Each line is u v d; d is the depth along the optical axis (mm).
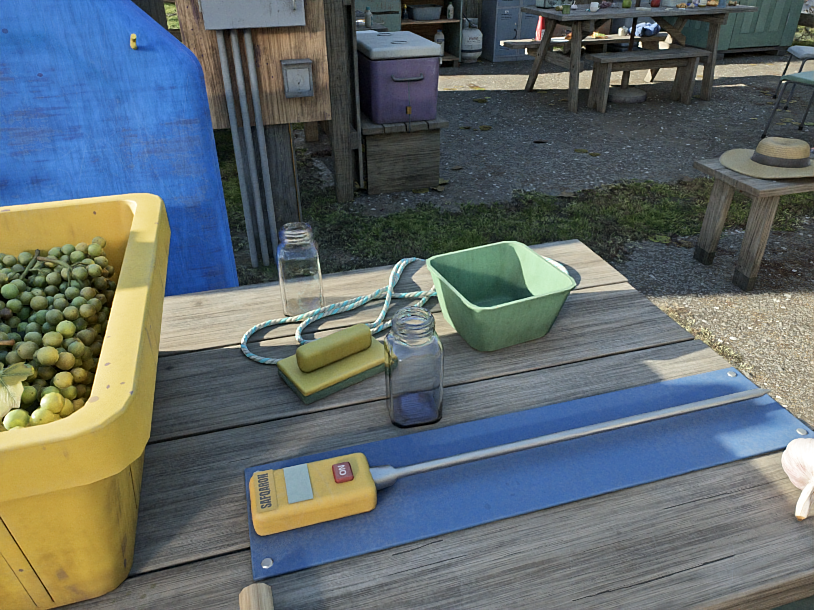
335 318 796
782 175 2349
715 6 5151
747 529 509
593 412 629
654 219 3184
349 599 459
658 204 3378
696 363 706
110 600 460
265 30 2356
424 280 881
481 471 561
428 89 3324
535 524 515
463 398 656
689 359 712
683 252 2872
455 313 737
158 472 569
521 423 616
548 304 711
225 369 704
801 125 4596
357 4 6302
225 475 565
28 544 405
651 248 2912
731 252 2868
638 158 4076
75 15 870
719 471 564
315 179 3777
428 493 540
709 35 5302
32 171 938
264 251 2758
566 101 5479
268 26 2238
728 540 500
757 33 7137
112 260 683
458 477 555
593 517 521
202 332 771
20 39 867
